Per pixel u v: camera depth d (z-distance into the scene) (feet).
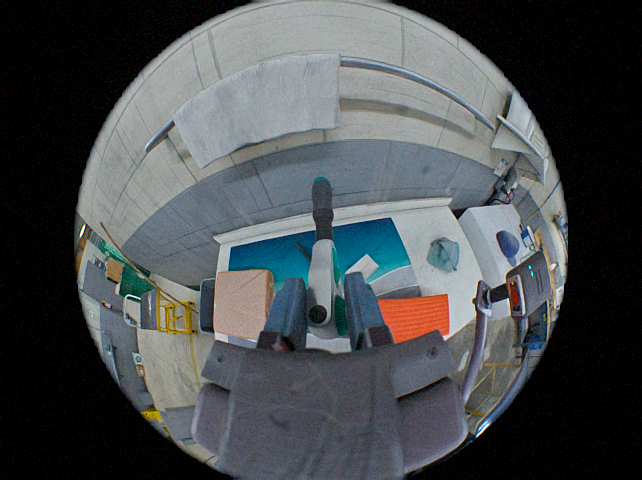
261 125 0.564
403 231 1.741
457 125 0.690
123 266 2.093
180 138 0.558
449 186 1.582
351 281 0.263
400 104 0.683
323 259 0.386
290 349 0.190
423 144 1.018
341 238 1.762
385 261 1.568
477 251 1.508
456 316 1.090
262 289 1.316
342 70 0.472
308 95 0.463
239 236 1.829
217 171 1.000
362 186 1.531
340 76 0.518
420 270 1.462
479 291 0.443
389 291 1.398
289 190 1.431
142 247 1.375
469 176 1.343
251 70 0.266
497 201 1.576
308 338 1.094
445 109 0.585
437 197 1.815
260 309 1.218
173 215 1.195
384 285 1.437
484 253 1.337
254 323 1.151
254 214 1.629
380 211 1.876
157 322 1.862
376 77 0.500
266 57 0.306
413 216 1.848
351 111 0.784
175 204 1.082
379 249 1.647
